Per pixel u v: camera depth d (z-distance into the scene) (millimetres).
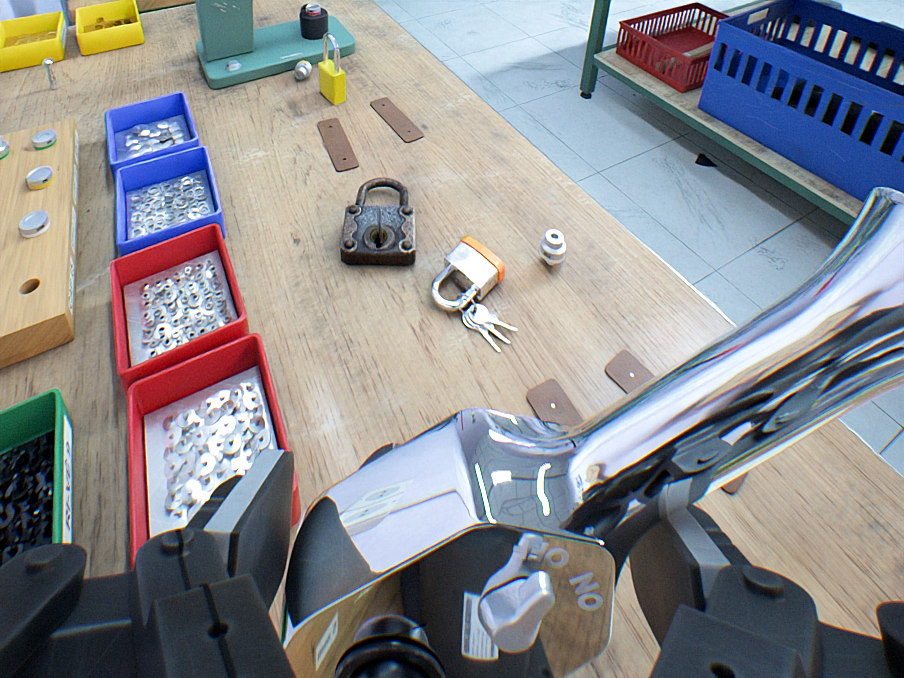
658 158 1781
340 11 927
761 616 73
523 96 2097
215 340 382
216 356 369
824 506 322
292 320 425
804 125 1427
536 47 2444
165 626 64
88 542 306
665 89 1789
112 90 710
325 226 509
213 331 379
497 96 2096
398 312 431
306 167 580
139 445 334
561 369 392
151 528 306
